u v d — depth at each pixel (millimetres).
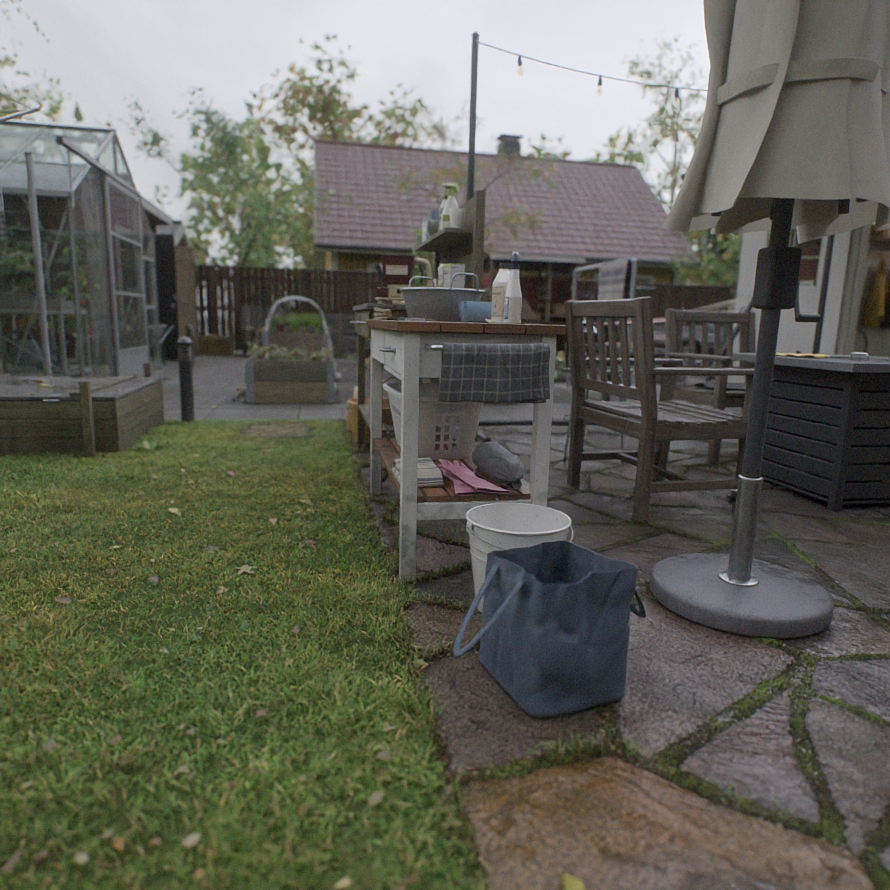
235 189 16114
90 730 1252
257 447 3907
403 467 1924
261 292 13305
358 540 2366
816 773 1181
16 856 927
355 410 4136
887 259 7895
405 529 1962
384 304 2932
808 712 1374
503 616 1408
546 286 13932
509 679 1389
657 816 1072
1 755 1153
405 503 1947
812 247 7218
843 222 1805
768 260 1717
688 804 1101
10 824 1003
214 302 13162
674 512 2834
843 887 944
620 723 1321
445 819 1044
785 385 3196
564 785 1138
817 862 988
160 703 1328
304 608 1744
